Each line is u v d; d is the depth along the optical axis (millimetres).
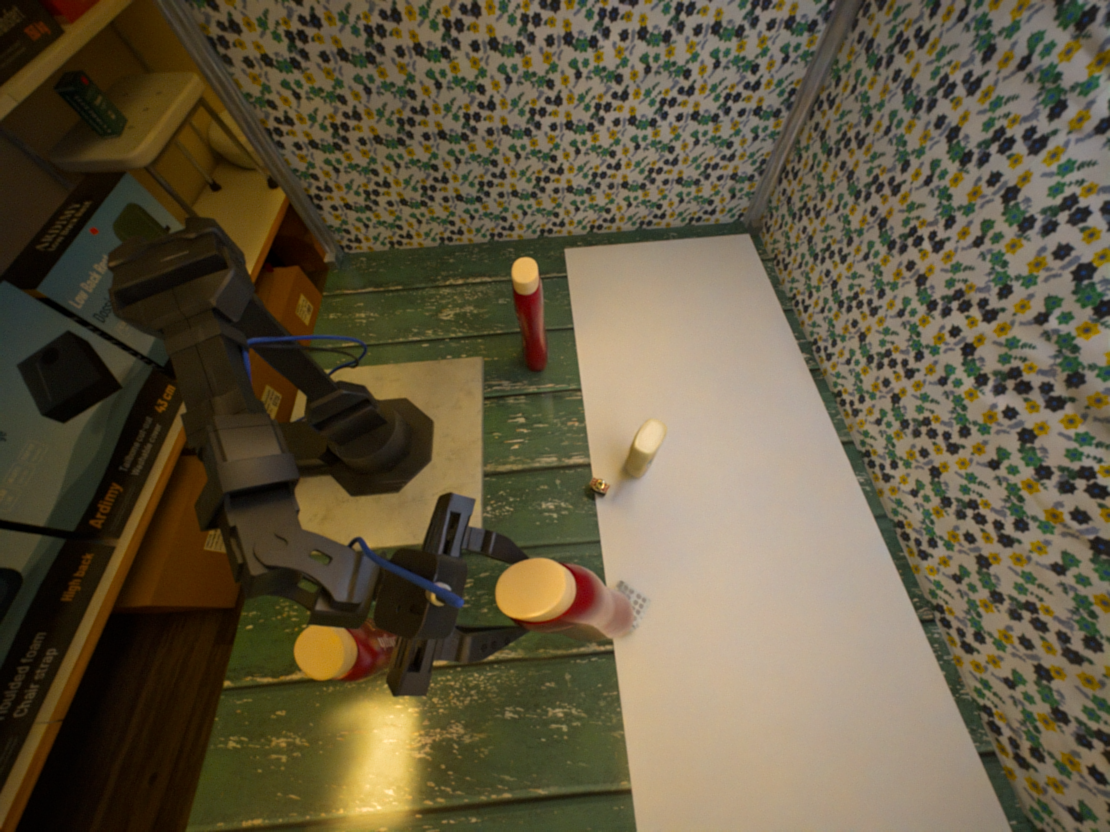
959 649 584
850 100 694
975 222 512
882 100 631
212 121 1657
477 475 727
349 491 710
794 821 518
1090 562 428
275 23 637
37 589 838
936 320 575
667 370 839
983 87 490
